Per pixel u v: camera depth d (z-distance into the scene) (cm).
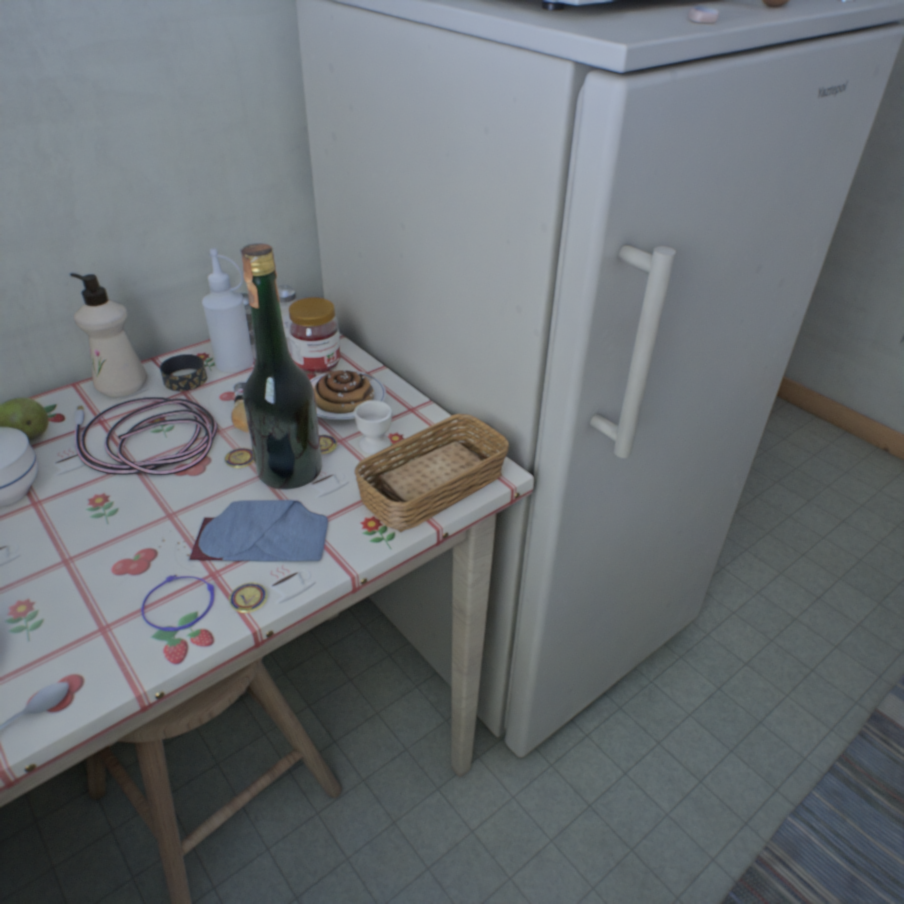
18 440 88.3
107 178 101.1
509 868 128.2
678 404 105.2
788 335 118.0
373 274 111.9
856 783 140.8
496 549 114.7
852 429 228.0
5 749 65.3
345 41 95.1
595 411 91.5
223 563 82.9
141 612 77.3
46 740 66.0
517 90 75.5
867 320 212.9
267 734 146.8
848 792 139.4
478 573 104.9
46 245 100.4
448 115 85.1
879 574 183.7
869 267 206.9
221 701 102.4
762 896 124.9
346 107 100.6
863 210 202.4
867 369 218.4
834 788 139.9
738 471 134.7
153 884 125.0
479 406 103.1
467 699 124.5
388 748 145.0
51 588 79.5
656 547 127.7
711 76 73.3
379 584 93.0
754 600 176.3
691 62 71.8
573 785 140.0
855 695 156.6
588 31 68.7
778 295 108.3
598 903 124.2
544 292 84.0
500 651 127.0
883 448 222.5
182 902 116.6
